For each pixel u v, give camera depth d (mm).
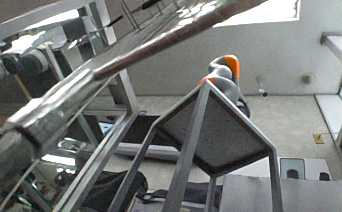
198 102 663
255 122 2102
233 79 1500
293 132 1890
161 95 2884
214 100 803
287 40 2028
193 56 2415
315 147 1697
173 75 2640
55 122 162
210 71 1479
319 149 1671
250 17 2090
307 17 1849
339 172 1455
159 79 2735
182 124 924
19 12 2693
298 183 1014
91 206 1200
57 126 163
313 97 2246
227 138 900
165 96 2852
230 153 950
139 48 189
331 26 1825
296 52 2069
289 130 1921
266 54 2172
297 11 1883
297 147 1741
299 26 1918
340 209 843
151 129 927
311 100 2211
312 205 888
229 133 881
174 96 2809
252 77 2369
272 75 2288
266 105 2292
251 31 2080
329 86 2165
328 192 935
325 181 984
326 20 1810
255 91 2461
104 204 1208
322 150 1656
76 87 199
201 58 2403
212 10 154
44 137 151
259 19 2074
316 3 1756
